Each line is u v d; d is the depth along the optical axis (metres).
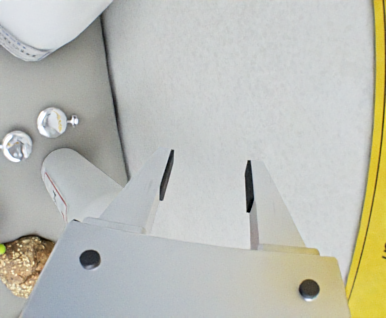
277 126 0.232
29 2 0.197
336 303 0.067
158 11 0.315
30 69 0.375
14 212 0.401
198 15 0.265
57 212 0.447
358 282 0.198
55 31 0.228
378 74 0.149
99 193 0.263
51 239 0.448
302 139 0.215
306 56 0.190
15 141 0.372
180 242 0.082
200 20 0.265
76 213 0.258
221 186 0.319
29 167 0.405
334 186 0.203
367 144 0.172
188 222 0.407
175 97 0.340
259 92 0.237
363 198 0.184
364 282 0.193
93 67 0.434
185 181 0.379
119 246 0.079
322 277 0.074
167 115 0.367
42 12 0.207
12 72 0.360
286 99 0.217
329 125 0.193
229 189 0.309
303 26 0.183
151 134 0.418
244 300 0.068
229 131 0.282
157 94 0.372
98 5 0.246
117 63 0.445
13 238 0.406
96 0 0.238
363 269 0.192
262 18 0.209
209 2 0.248
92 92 0.443
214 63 0.269
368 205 0.178
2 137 0.370
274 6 0.196
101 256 0.075
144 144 0.448
